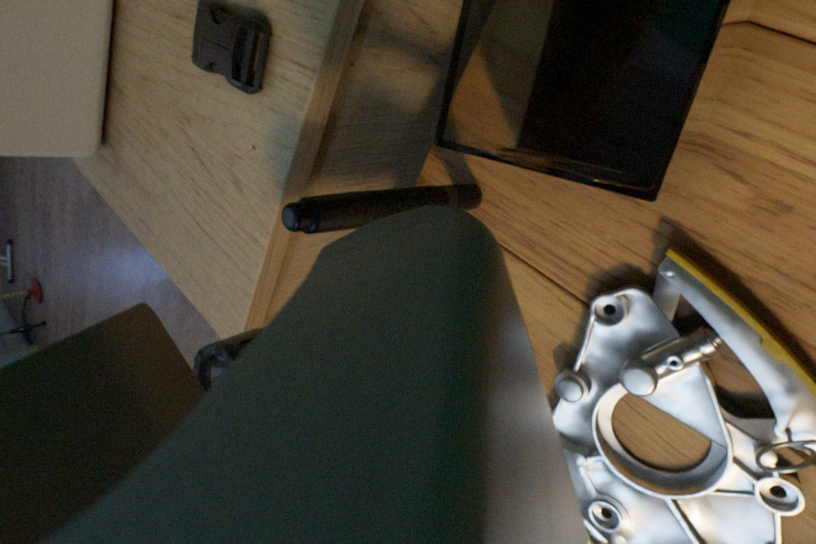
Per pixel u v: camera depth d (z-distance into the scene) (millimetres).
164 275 2036
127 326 83
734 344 175
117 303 2399
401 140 311
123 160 351
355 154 282
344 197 159
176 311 2021
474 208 242
